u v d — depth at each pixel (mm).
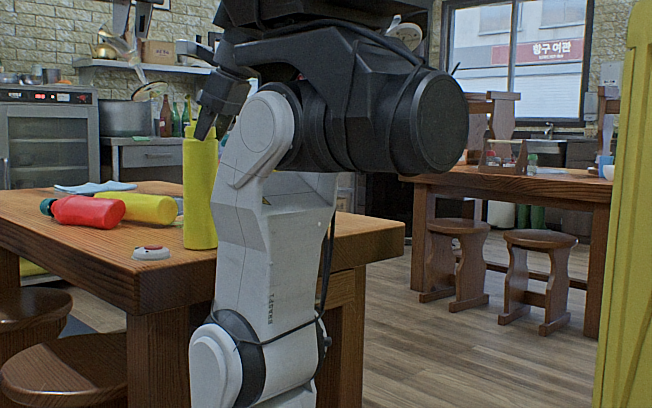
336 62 653
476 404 2024
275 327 818
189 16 4124
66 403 1116
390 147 628
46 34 3486
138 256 1010
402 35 1077
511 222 5379
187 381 1131
